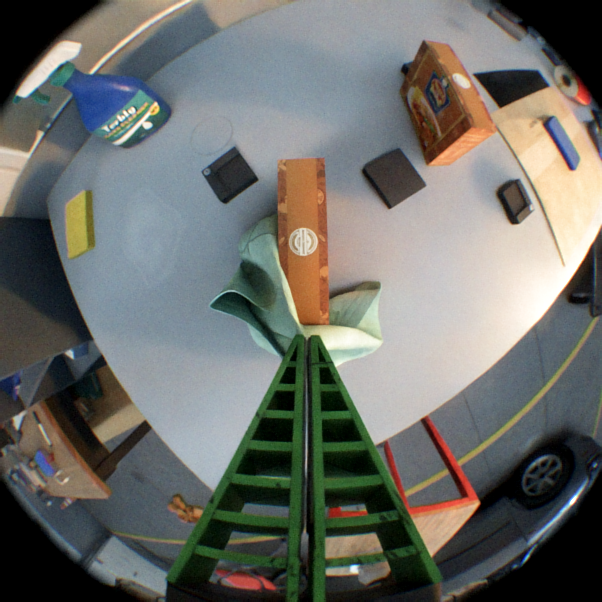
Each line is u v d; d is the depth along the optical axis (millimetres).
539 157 267
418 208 308
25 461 512
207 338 348
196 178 323
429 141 267
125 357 366
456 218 304
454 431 1272
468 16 221
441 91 190
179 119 314
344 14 265
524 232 295
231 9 239
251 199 322
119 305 355
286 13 272
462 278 313
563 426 1208
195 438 373
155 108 267
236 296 279
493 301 312
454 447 1286
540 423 1223
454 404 1251
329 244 322
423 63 190
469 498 381
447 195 302
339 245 321
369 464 69
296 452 70
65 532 1103
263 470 80
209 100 307
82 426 575
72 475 468
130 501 1627
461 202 301
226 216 327
